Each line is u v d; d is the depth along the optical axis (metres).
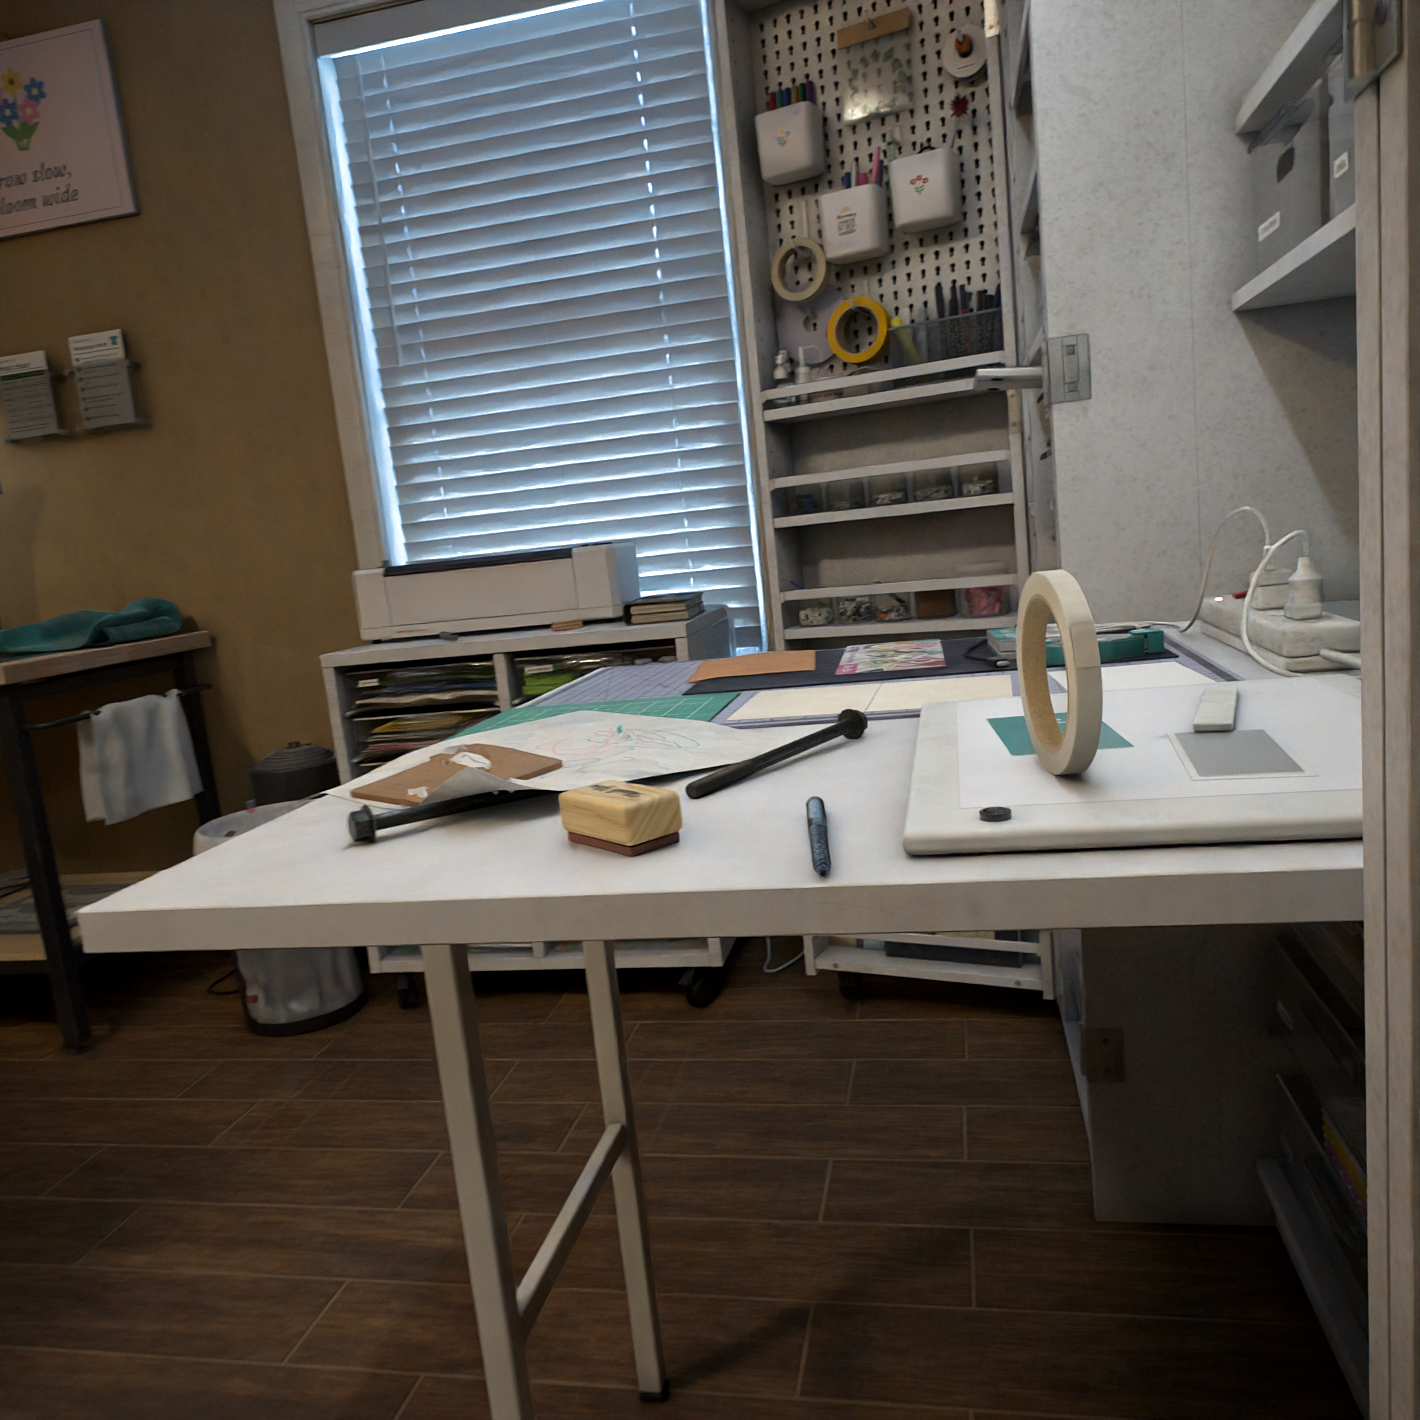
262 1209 1.659
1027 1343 1.237
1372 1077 0.365
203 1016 2.425
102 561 2.765
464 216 2.478
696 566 2.515
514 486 2.568
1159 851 0.464
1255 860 0.441
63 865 2.949
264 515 2.655
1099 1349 1.218
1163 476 1.261
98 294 2.641
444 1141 1.798
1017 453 1.772
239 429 2.629
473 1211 0.832
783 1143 1.688
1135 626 1.132
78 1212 1.703
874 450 1.994
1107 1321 1.257
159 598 2.751
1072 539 1.293
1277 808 0.465
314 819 0.694
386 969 2.316
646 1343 1.197
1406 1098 0.337
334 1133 1.861
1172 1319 1.250
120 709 2.369
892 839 0.521
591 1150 1.725
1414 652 0.312
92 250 2.624
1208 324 1.225
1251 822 0.457
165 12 2.488
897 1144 1.654
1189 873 0.436
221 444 2.645
